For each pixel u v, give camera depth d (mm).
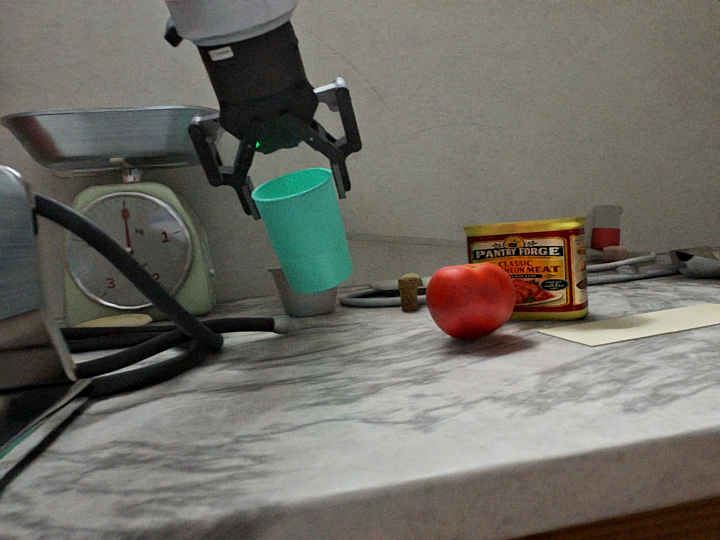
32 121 573
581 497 198
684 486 206
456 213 874
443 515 188
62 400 273
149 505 185
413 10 839
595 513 200
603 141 914
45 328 300
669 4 921
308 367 356
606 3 899
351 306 618
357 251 847
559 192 905
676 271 642
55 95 752
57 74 751
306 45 812
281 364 371
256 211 490
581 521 199
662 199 943
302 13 808
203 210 800
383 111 840
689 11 929
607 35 903
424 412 252
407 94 846
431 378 306
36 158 608
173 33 387
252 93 397
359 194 842
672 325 379
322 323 522
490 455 201
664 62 926
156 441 245
